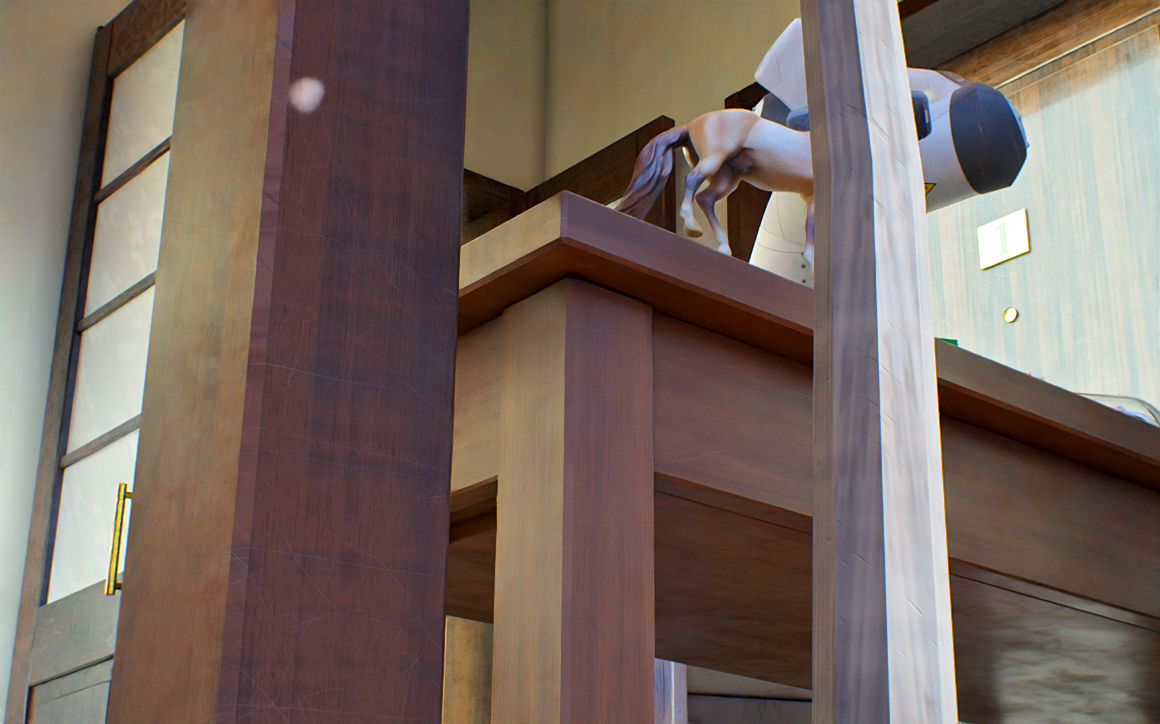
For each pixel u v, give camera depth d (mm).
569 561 1011
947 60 3257
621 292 1106
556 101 3925
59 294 3042
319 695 809
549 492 1037
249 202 887
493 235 1098
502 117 3854
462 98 977
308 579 823
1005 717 1755
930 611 517
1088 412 1346
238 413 837
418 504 877
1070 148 2985
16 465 2902
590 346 1070
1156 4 2921
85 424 2841
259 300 856
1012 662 1536
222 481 832
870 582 519
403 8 968
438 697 851
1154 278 2788
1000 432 1328
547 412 1058
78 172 3112
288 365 851
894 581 518
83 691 2565
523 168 3850
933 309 3129
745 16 3485
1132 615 1384
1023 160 1613
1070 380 2862
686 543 1219
